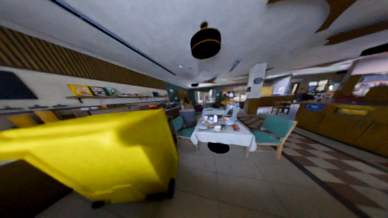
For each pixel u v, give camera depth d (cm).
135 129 43.1
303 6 98.8
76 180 60.6
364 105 115.2
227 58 221.1
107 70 176.7
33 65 102.1
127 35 120.1
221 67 287.2
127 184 68.0
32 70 101.5
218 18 105.3
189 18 102.2
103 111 166.9
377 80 325.2
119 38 123.2
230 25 117.3
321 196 73.4
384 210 62.4
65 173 56.7
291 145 144.5
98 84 162.1
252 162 115.5
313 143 145.1
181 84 555.0
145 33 119.2
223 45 162.6
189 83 542.1
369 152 115.3
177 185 92.9
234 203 73.5
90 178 61.1
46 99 110.1
